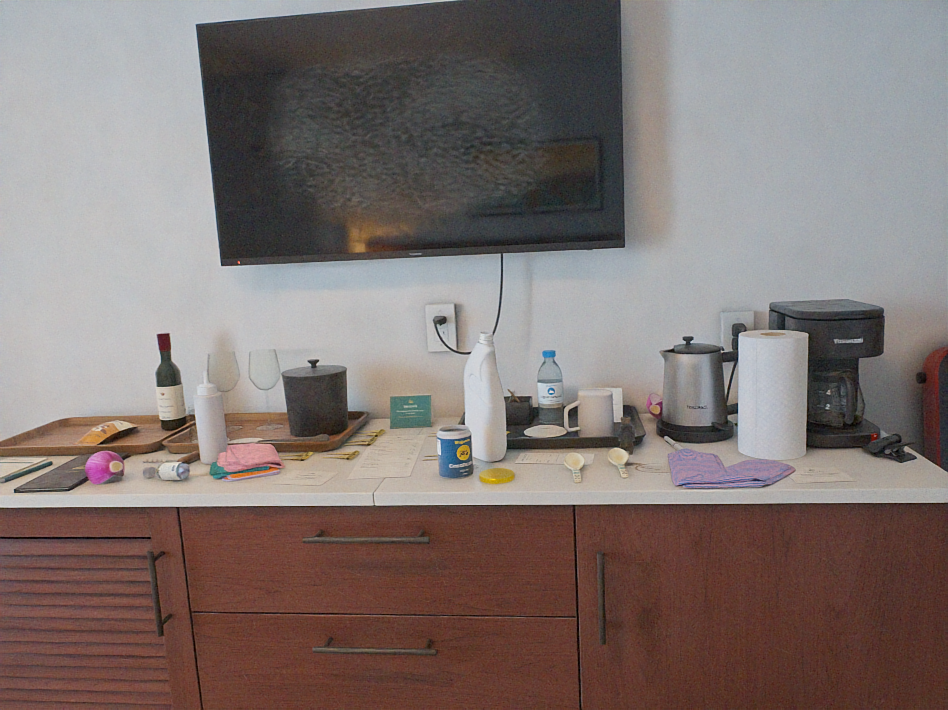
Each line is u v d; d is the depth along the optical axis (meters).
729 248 1.743
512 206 1.712
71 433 1.876
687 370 1.541
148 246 1.909
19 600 1.481
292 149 1.749
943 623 1.269
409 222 1.745
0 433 2.047
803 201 1.708
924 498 1.225
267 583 1.406
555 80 1.656
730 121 1.698
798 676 1.314
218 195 1.788
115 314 1.950
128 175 1.884
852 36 1.640
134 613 1.456
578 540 1.321
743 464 1.376
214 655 1.445
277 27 1.707
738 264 1.747
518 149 1.689
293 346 1.908
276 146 1.753
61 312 1.967
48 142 1.895
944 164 1.660
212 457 1.554
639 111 1.717
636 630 1.336
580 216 1.698
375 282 1.855
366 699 1.422
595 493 1.289
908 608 1.272
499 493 1.309
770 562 1.287
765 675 1.321
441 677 1.396
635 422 1.665
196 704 1.468
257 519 1.387
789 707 1.326
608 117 1.656
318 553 1.384
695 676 1.337
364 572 1.379
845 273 1.723
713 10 1.664
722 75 1.684
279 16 1.704
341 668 1.417
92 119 1.871
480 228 1.729
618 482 1.326
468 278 1.827
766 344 1.379
